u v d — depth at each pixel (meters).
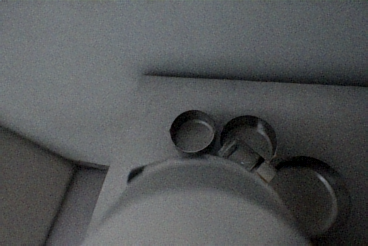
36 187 1.074
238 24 0.254
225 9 0.241
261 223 0.051
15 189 0.974
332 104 0.279
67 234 1.152
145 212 0.054
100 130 0.689
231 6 0.236
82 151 1.000
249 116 0.263
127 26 0.291
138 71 0.374
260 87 0.310
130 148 0.302
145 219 0.051
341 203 0.218
